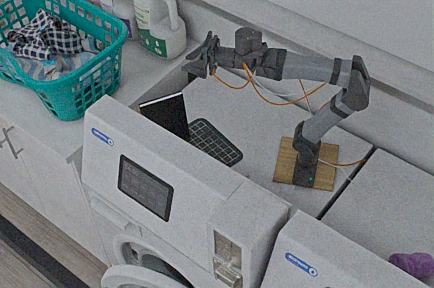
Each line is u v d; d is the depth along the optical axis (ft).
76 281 8.492
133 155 5.584
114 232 6.679
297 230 4.798
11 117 6.716
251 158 6.360
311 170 6.129
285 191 6.057
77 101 6.367
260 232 4.758
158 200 5.578
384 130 6.249
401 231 5.682
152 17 6.875
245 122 6.700
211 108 6.868
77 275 8.565
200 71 5.486
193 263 5.670
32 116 6.709
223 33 6.981
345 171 6.184
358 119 6.405
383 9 5.797
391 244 5.596
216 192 5.088
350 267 4.558
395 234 5.664
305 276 4.796
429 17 5.508
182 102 6.111
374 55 6.074
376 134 6.369
